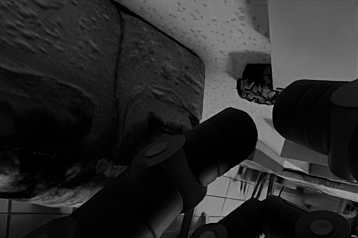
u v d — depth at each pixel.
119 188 0.055
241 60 0.158
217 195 0.793
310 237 0.077
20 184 0.126
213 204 0.792
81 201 0.148
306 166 0.388
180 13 0.128
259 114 0.265
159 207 0.058
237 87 0.189
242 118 0.069
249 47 0.141
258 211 0.097
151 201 0.056
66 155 0.133
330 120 0.053
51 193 0.134
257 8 0.109
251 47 0.140
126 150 0.153
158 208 0.058
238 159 0.073
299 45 0.093
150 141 0.163
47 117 0.127
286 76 0.120
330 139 0.056
